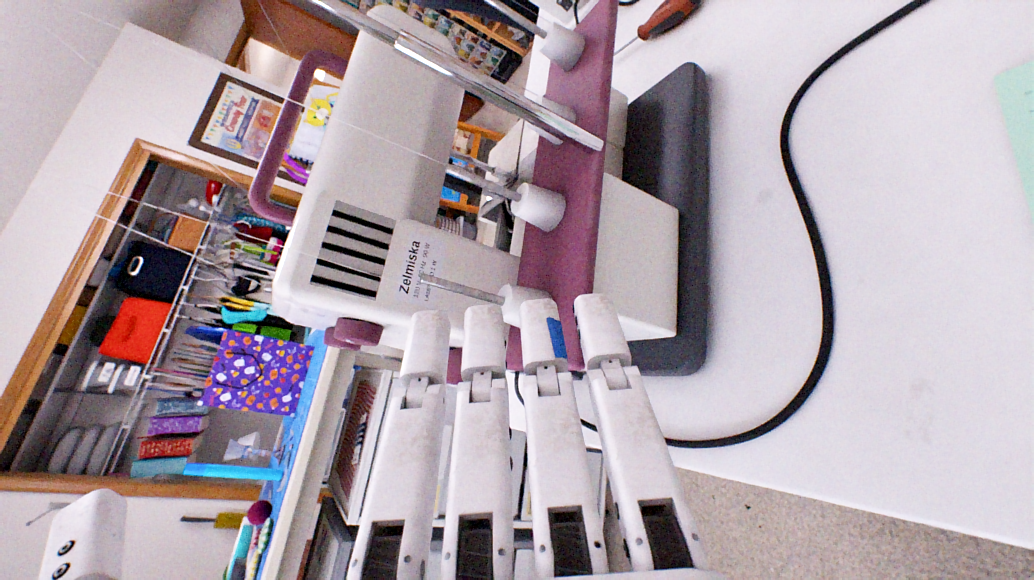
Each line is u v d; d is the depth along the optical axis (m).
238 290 2.750
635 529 0.087
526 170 0.441
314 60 0.313
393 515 0.094
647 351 0.318
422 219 0.309
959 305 0.193
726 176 0.329
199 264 2.839
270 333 2.835
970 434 0.179
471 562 0.086
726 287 0.301
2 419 2.021
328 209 0.263
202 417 2.542
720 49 0.375
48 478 2.061
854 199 0.245
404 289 0.276
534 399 0.116
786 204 0.280
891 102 0.242
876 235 0.230
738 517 0.938
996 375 0.177
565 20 0.634
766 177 0.299
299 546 0.868
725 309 0.297
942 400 0.189
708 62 0.384
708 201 0.338
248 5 3.249
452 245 0.301
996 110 0.201
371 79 0.297
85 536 0.106
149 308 2.657
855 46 0.268
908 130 0.231
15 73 1.922
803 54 0.301
